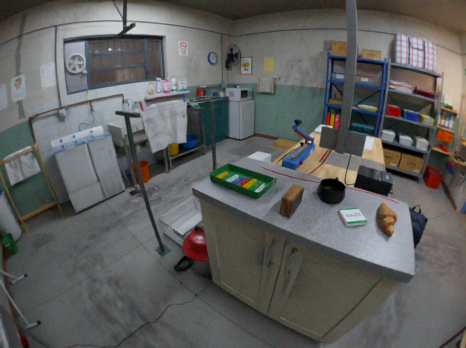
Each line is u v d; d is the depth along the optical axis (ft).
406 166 7.759
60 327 1.977
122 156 8.558
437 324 1.473
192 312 3.260
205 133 11.725
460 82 4.906
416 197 6.415
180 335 2.748
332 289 1.760
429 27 4.988
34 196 5.230
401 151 8.143
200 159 10.562
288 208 1.828
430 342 1.092
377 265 1.231
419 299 2.548
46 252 3.903
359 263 1.337
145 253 4.669
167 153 9.019
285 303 2.338
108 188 6.812
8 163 3.780
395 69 7.398
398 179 7.961
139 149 8.430
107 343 2.183
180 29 9.004
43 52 4.216
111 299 3.225
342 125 2.425
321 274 1.791
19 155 3.796
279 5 8.761
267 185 2.266
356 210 1.835
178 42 9.214
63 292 2.938
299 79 11.006
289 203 1.801
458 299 1.592
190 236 3.933
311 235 1.635
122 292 3.466
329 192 2.000
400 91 6.781
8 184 4.087
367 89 8.782
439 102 5.592
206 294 3.690
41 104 4.894
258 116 13.807
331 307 1.855
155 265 4.337
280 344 2.583
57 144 5.561
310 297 2.018
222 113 12.504
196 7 9.005
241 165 3.030
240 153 11.290
